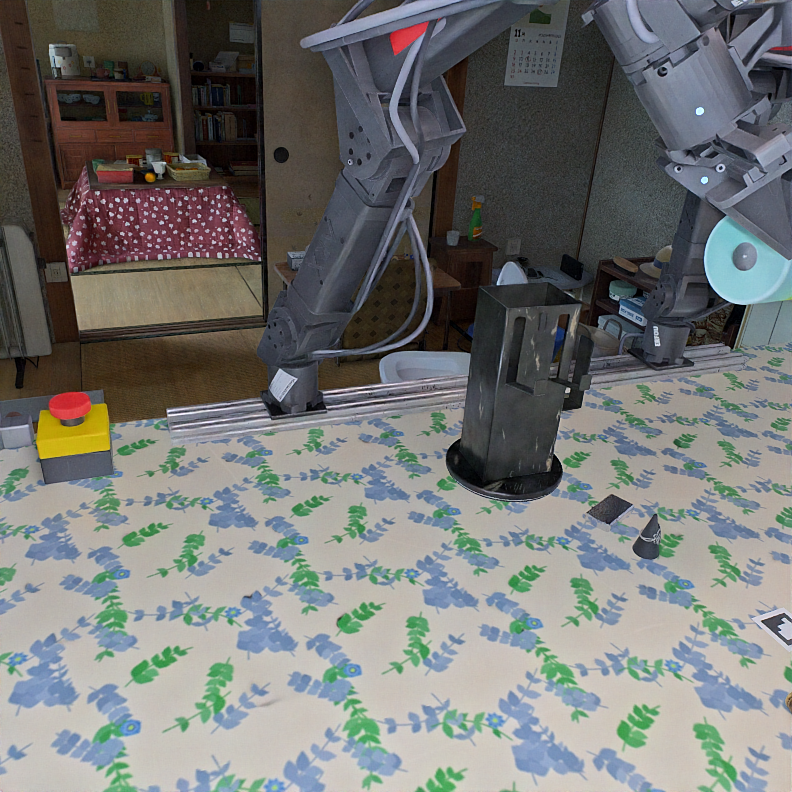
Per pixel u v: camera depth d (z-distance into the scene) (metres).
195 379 2.940
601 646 0.591
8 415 2.495
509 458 0.770
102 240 4.183
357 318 2.986
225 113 6.189
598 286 3.228
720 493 0.803
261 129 3.106
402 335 3.136
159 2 5.803
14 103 2.708
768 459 0.875
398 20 0.413
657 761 0.500
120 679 0.534
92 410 0.778
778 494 0.808
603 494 0.787
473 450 0.791
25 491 0.731
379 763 0.486
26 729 0.493
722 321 2.547
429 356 2.453
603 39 3.504
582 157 3.763
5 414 2.588
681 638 0.604
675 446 0.890
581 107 3.628
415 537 0.702
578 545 0.706
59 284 3.063
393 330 3.099
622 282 3.212
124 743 0.488
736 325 2.545
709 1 0.397
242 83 6.280
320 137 3.217
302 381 0.843
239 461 0.803
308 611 0.607
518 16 0.524
